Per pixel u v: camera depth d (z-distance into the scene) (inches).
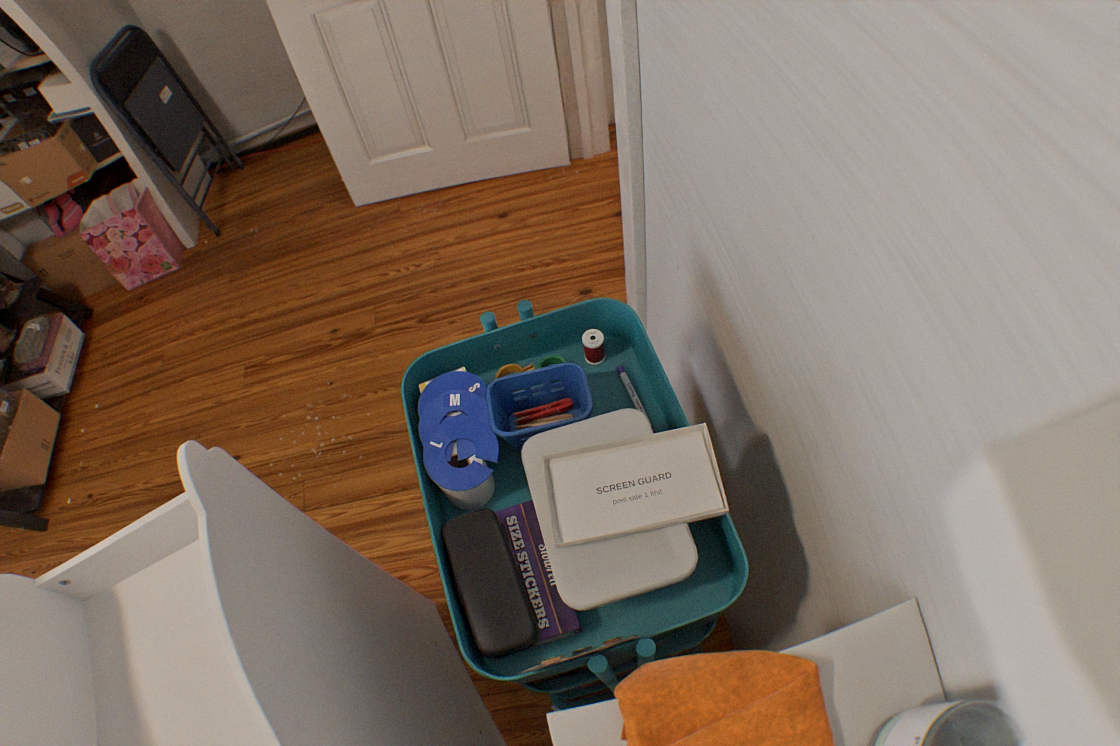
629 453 26.08
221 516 20.88
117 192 74.69
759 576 36.15
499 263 73.70
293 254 79.44
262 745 21.55
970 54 9.00
